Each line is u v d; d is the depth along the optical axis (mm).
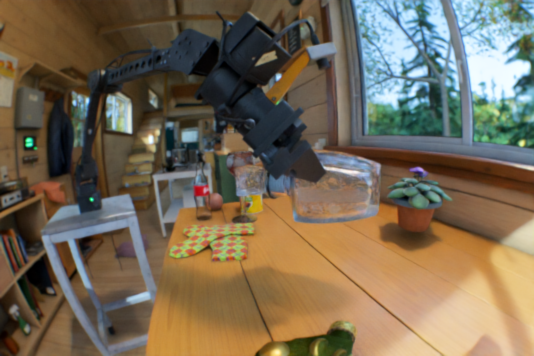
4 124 572
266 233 534
